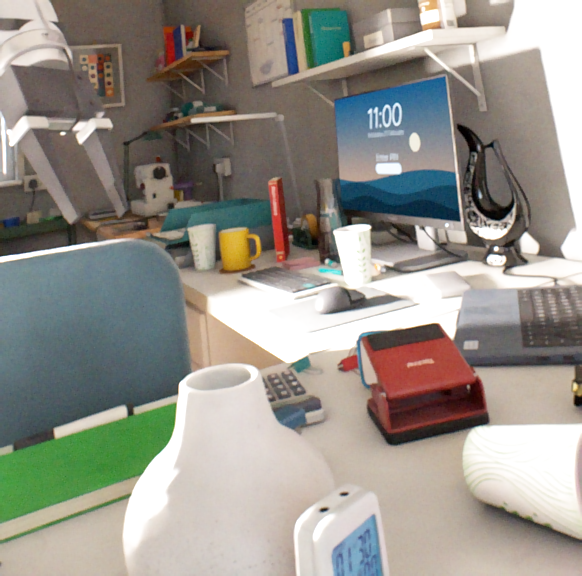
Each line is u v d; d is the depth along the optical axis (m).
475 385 0.691
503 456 0.506
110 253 0.946
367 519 0.373
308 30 2.064
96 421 0.773
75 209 0.571
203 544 0.407
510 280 1.222
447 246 1.620
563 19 1.350
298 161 2.520
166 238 1.784
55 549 0.545
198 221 1.827
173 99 4.171
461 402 0.695
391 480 0.586
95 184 3.873
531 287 1.101
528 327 0.900
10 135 0.603
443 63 1.543
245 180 3.045
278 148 2.690
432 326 0.761
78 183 3.833
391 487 0.575
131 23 4.184
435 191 1.368
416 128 1.441
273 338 1.078
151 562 0.412
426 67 1.774
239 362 1.597
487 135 1.565
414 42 1.456
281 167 2.668
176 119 3.622
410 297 1.191
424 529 0.510
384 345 0.733
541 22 1.404
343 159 1.757
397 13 1.598
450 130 1.327
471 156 1.410
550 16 1.381
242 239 1.644
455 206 1.304
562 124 1.360
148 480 0.464
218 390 0.465
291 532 0.417
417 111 1.439
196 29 3.361
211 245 1.723
